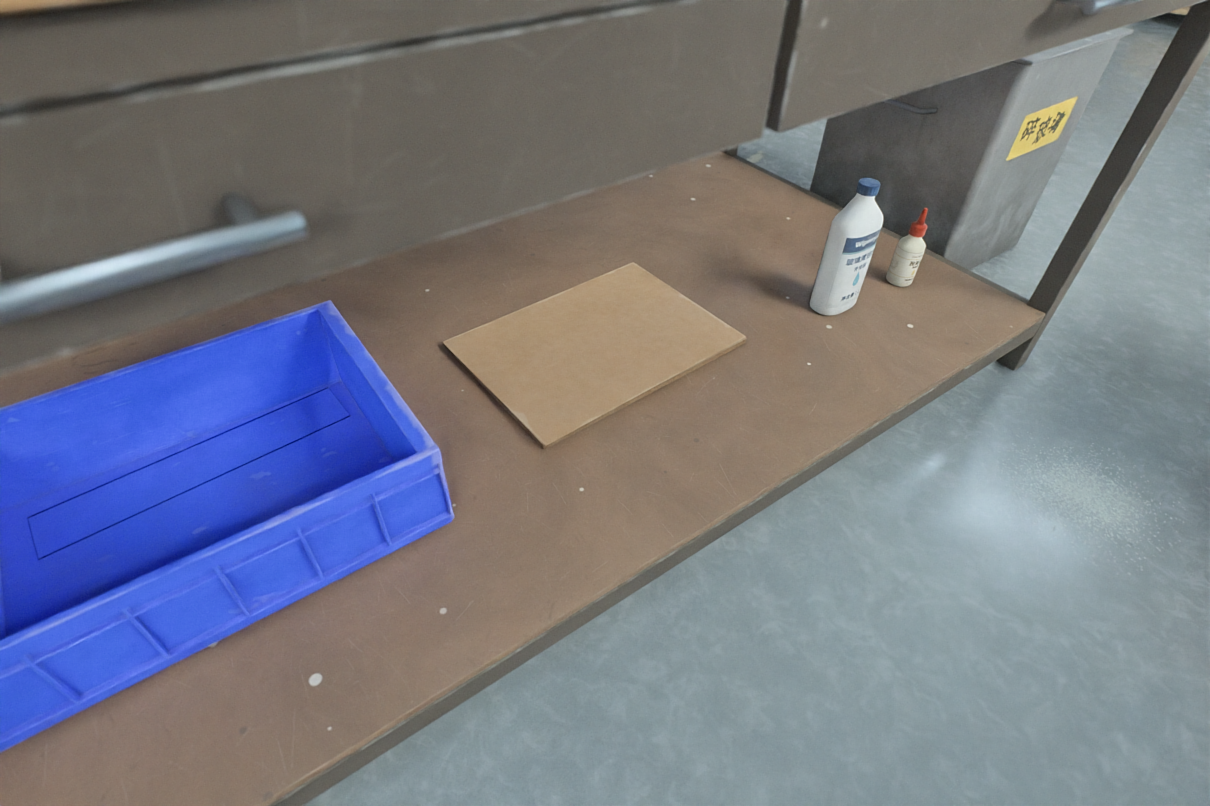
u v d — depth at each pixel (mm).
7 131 258
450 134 364
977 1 570
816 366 1113
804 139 2153
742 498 909
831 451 991
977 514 1070
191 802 635
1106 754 810
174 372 892
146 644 689
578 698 850
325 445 954
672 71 426
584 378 1067
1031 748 814
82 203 285
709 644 905
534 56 366
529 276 1299
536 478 930
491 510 889
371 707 701
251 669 729
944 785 783
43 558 813
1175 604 958
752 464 954
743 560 1002
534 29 358
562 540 856
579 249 1374
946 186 1408
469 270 1312
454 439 982
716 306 1234
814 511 1070
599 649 898
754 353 1136
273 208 332
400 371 1091
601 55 390
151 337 1146
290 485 900
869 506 1079
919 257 1244
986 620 936
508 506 894
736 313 1219
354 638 757
